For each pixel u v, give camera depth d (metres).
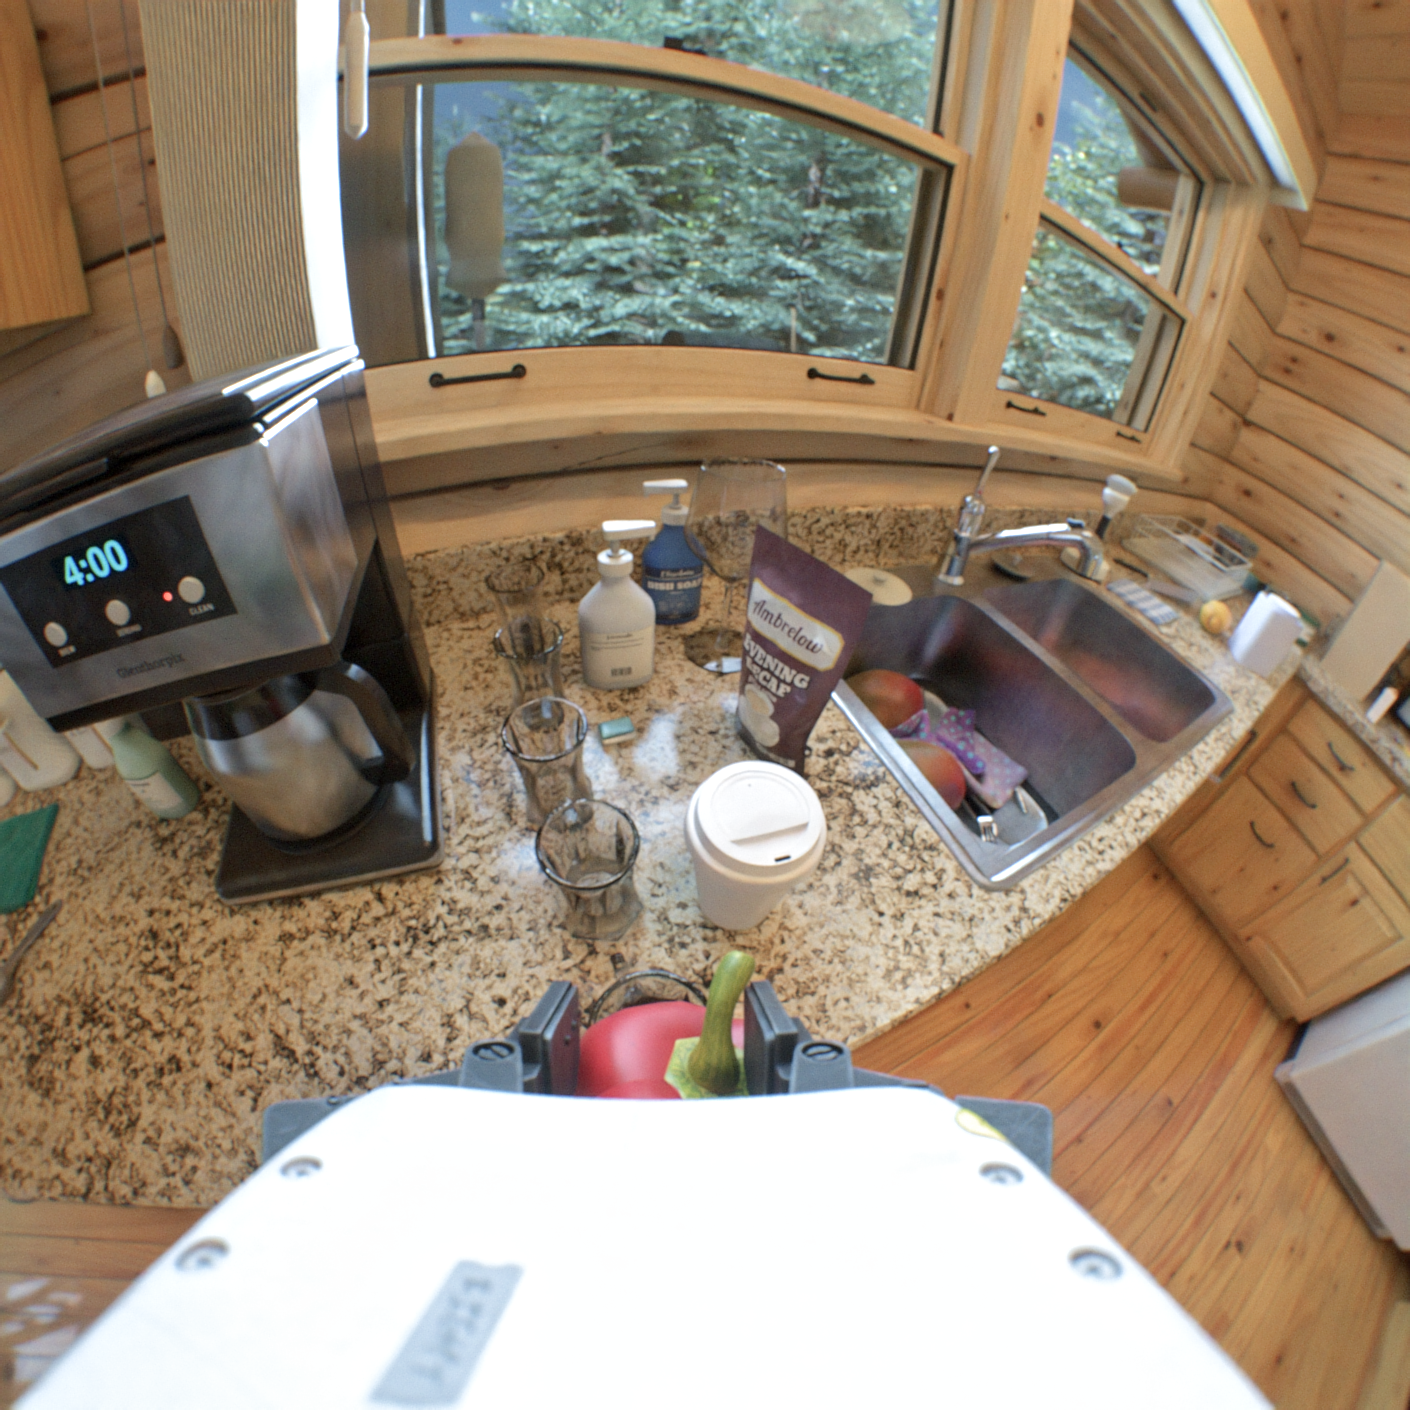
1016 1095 0.911
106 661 0.160
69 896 0.265
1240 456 1.185
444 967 0.321
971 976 0.344
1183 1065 0.882
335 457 0.248
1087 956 1.179
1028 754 0.720
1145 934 1.215
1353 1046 0.536
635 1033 0.128
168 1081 0.198
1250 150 0.397
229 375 0.209
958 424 0.727
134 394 0.304
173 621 0.170
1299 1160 0.545
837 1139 0.051
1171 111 0.412
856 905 0.388
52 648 0.138
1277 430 1.020
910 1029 1.058
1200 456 1.150
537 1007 0.109
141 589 0.154
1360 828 0.704
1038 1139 0.057
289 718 0.275
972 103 0.417
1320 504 0.948
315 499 0.211
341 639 0.236
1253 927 1.005
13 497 0.093
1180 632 0.824
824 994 0.332
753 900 0.305
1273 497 1.113
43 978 0.201
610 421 0.533
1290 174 0.384
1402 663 0.758
